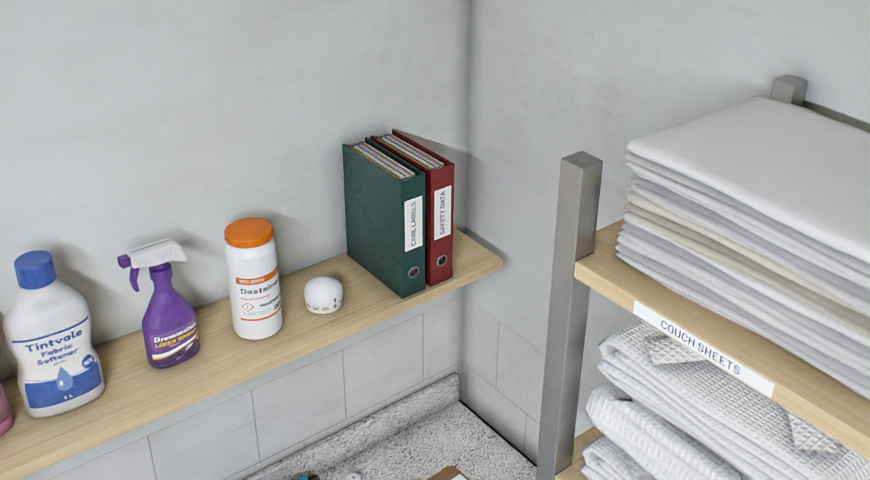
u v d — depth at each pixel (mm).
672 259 898
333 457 1842
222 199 1469
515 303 1807
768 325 834
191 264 1474
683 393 915
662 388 939
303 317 1495
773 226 800
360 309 1521
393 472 1843
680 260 896
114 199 1343
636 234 935
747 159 882
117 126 1306
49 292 1194
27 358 1206
